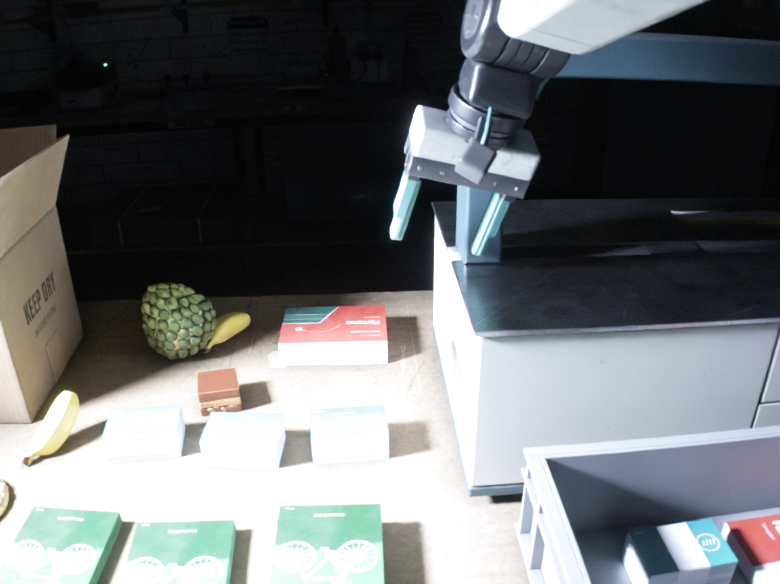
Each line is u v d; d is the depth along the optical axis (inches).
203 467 29.01
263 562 24.19
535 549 22.58
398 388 34.65
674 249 29.67
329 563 22.76
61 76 111.76
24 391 30.88
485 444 25.42
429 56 136.68
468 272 27.47
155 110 110.79
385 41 129.25
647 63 24.95
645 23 15.04
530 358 23.89
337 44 111.57
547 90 141.07
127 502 26.84
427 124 22.63
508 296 25.50
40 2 126.08
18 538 23.86
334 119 113.15
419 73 122.90
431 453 29.98
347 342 36.18
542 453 23.28
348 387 34.76
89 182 143.11
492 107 21.49
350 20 132.64
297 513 24.98
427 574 23.72
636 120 125.17
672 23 117.52
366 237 123.86
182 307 35.57
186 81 128.41
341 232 126.24
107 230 120.06
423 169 23.37
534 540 22.38
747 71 25.23
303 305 43.06
